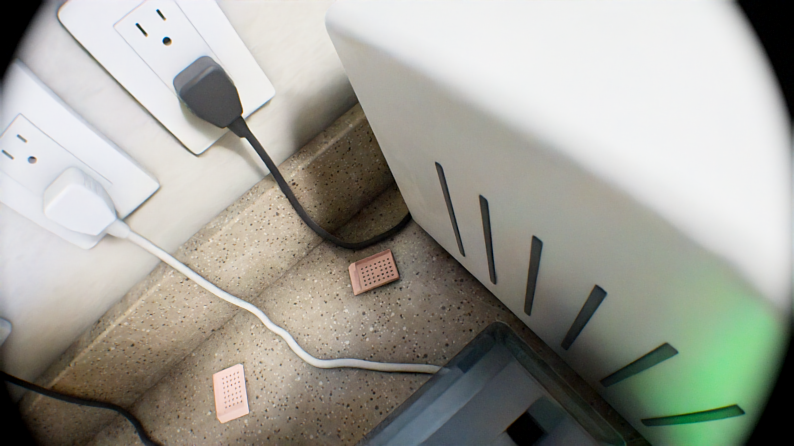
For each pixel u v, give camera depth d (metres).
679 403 0.122
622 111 0.084
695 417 0.115
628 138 0.080
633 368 0.136
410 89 0.133
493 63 0.105
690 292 0.080
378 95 0.165
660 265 0.084
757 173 0.067
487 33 0.113
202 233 0.273
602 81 0.090
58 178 0.181
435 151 0.156
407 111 0.150
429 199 0.218
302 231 0.322
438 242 0.284
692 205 0.070
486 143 0.115
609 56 0.094
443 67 0.113
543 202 0.112
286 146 0.283
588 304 0.132
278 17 0.219
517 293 0.204
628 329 0.120
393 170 0.241
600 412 0.218
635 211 0.080
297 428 0.269
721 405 0.097
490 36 0.112
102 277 0.251
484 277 0.241
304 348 0.301
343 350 0.290
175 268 0.256
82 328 0.263
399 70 0.130
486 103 0.104
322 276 0.330
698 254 0.071
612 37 0.097
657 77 0.086
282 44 0.232
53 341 0.252
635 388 0.150
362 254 0.329
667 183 0.073
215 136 0.233
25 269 0.208
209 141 0.233
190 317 0.302
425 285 0.297
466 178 0.149
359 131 0.290
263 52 0.228
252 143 0.233
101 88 0.182
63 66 0.163
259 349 0.312
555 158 0.092
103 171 0.201
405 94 0.140
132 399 0.317
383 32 0.132
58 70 0.163
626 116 0.083
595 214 0.093
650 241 0.082
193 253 0.266
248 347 0.316
